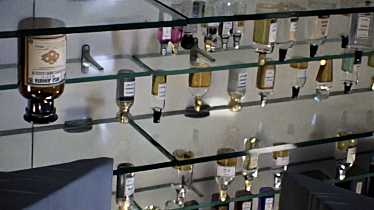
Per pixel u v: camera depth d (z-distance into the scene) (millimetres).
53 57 1538
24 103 1779
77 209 106
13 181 99
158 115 1834
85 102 1848
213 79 1991
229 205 2147
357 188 2203
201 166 2062
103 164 119
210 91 1999
